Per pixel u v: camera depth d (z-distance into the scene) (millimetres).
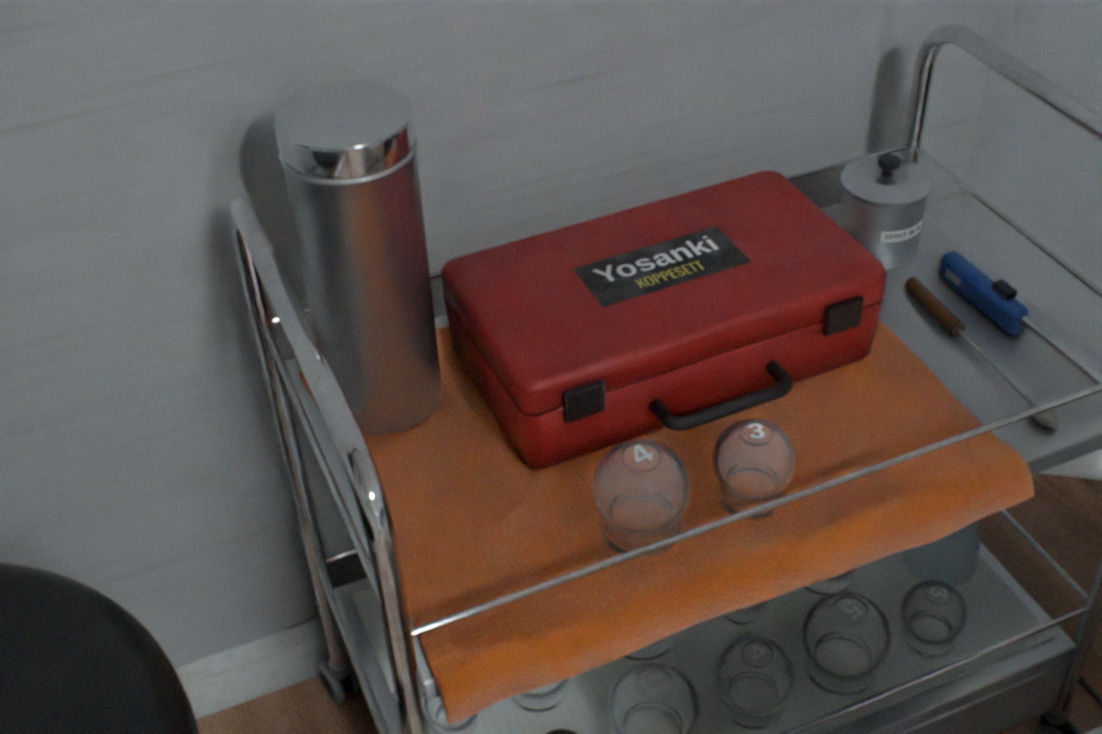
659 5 1217
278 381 1185
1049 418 1082
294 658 1522
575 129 1261
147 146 1095
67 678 759
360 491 805
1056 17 1385
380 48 1128
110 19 1021
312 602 1503
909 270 1267
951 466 1051
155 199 1126
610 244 1138
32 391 1189
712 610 975
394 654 882
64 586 820
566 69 1217
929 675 1225
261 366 1276
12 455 1221
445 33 1145
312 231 978
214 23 1056
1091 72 1416
